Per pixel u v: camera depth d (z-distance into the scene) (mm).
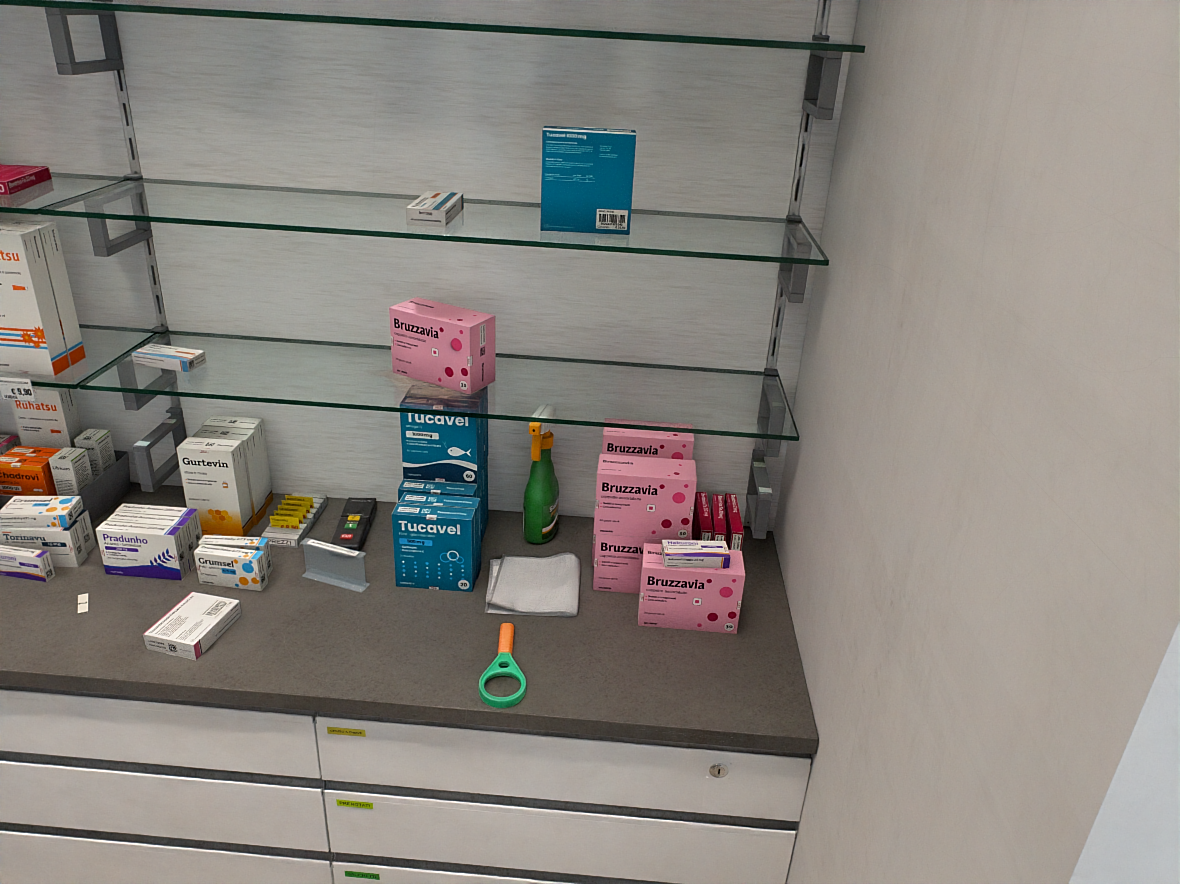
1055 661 522
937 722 701
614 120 1238
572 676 1155
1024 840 544
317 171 1296
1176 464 421
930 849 696
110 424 1505
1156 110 460
